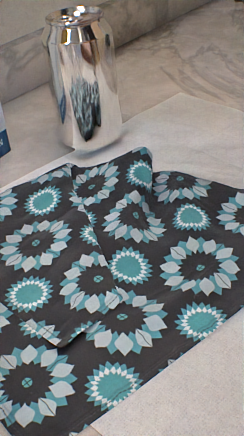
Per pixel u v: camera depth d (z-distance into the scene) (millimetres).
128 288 402
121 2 779
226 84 682
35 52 690
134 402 334
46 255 433
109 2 776
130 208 456
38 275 420
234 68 719
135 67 743
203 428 318
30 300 402
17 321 390
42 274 420
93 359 355
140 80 709
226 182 511
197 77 704
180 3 885
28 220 472
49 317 388
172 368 352
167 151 558
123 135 595
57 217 467
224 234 441
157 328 374
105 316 378
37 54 694
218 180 515
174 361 356
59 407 334
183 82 695
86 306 381
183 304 387
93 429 323
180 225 450
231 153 551
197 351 361
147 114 629
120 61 763
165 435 315
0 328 385
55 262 424
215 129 592
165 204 483
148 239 439
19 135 614
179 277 413
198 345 365
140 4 811
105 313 378
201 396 334
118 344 364
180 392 337
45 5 705
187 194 478
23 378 351
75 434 319
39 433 321
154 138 585
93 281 396
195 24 862
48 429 323
